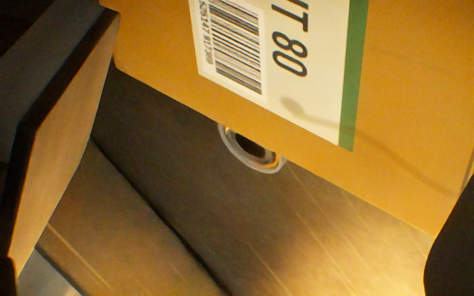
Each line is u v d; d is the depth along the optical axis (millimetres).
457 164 208
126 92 358
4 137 68
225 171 360
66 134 86
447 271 109
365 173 234
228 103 248
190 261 449
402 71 194
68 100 80
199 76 246
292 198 344
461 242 107
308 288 402
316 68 211
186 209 415
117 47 261
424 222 236
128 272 425
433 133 204
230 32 221
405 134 211
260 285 433
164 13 232
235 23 217
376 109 210
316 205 337
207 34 228
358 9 187
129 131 385
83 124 98
